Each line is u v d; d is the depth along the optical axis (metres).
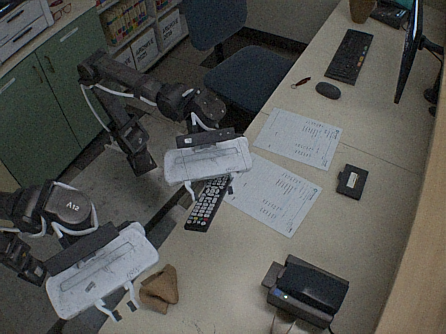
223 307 0.919
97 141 2.334
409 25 1.296
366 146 1.219
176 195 1.150
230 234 1.052
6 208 0.554
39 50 1.587
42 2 1.488
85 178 1.191
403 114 1.305
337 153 1.209
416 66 1.490
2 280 0.964
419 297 0.565
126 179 1.178
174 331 0.885
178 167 0.793
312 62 1.524
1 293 0.936
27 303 0.919
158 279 0.892
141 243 0.580
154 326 0.895
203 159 0.805
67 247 0.494
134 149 1.085
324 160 1.193
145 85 0.828
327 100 1.371
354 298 0.902
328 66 1.486
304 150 1.225
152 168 1.192
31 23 1.492
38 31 1.549
